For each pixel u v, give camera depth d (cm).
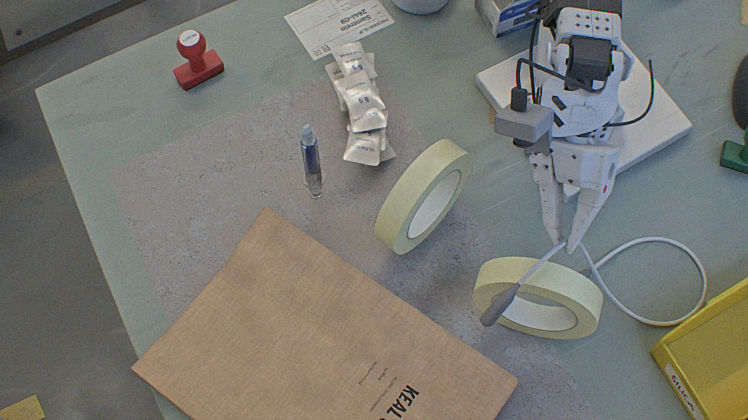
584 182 73.2
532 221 90.9
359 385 82.9
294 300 86.6
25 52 202.9
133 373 167.1
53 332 171.2
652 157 93.9
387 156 93.8
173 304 87.7
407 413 81.5
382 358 83.6
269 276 87.6
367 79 94.8
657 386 82.5
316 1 104.5
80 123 97.9
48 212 183.4
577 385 82.8
